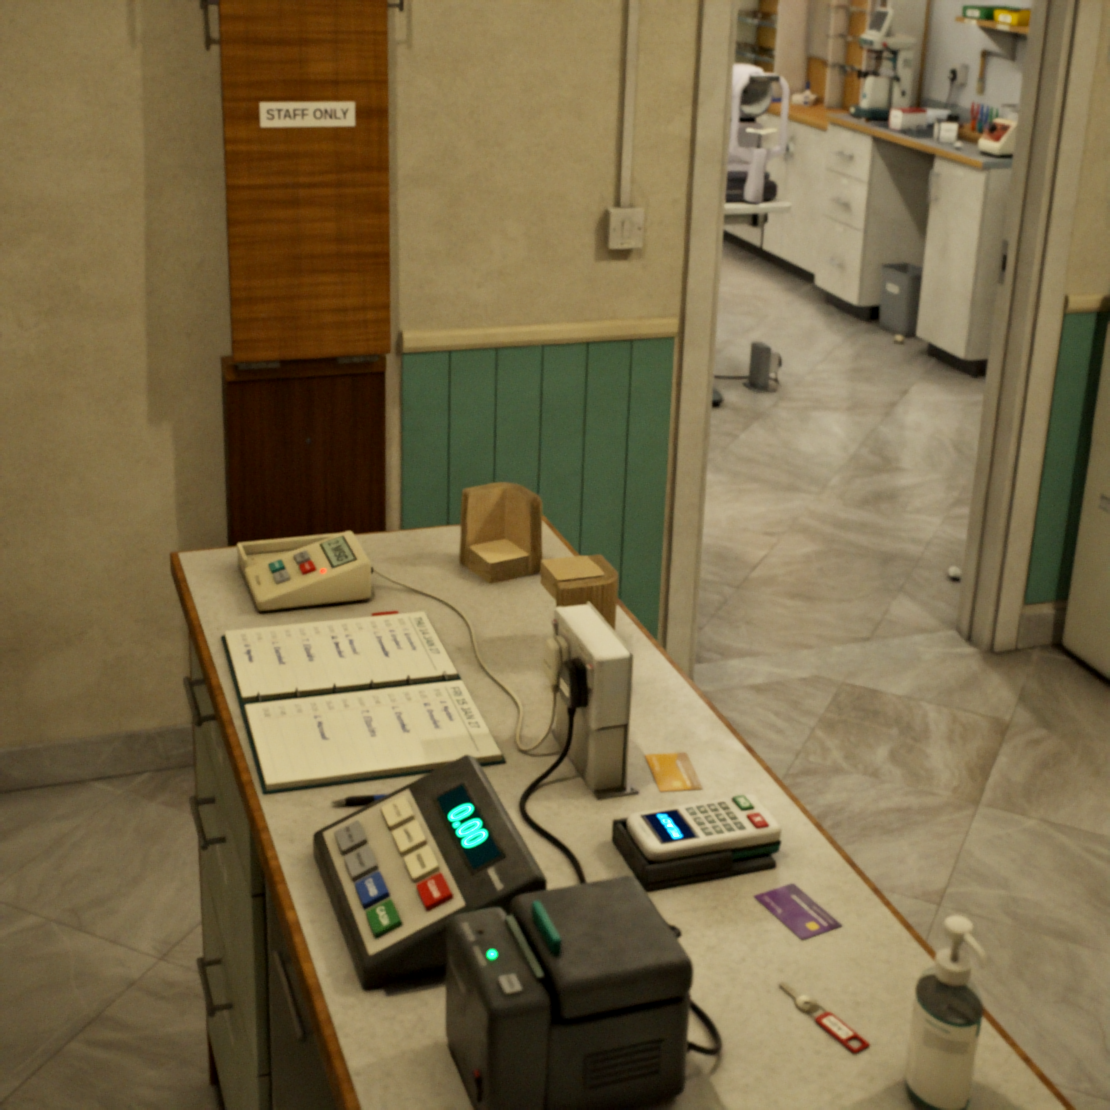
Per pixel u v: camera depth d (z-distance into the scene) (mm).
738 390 6883
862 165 7818
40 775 3731
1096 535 4423
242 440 3558
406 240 3639
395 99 3529
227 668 2181
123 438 3562
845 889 1758
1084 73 4089
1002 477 4452
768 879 1770
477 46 3554
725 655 4522
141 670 3750
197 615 2333
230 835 2262
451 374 3772
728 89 3790
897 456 6166
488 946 1417
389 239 3483
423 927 1581
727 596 4896
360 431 3646
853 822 3740
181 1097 2823
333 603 2386
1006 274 4340
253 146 3328
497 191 3676
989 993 3179
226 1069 2568
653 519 4084
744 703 4262
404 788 1789
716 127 3791
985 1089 1473
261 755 1949
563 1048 1374
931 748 4078
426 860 1657
